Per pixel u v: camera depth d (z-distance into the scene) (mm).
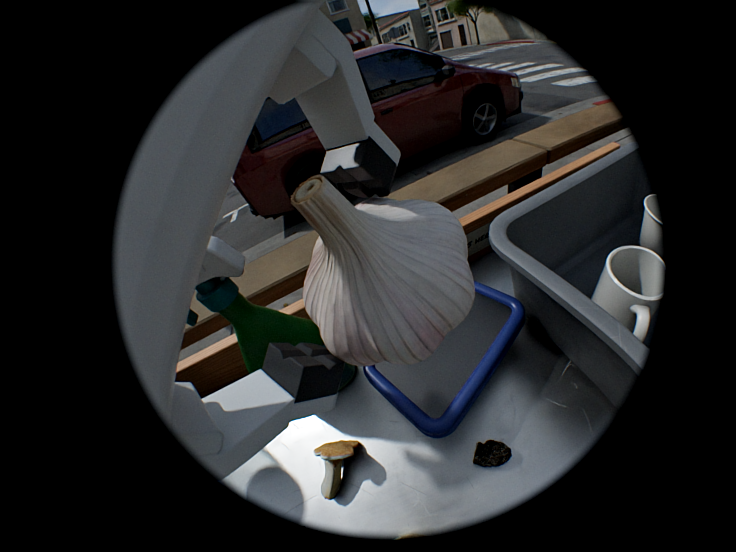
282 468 275
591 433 208
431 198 450
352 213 55
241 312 219
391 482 239
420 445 259
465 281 62
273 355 65
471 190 448
